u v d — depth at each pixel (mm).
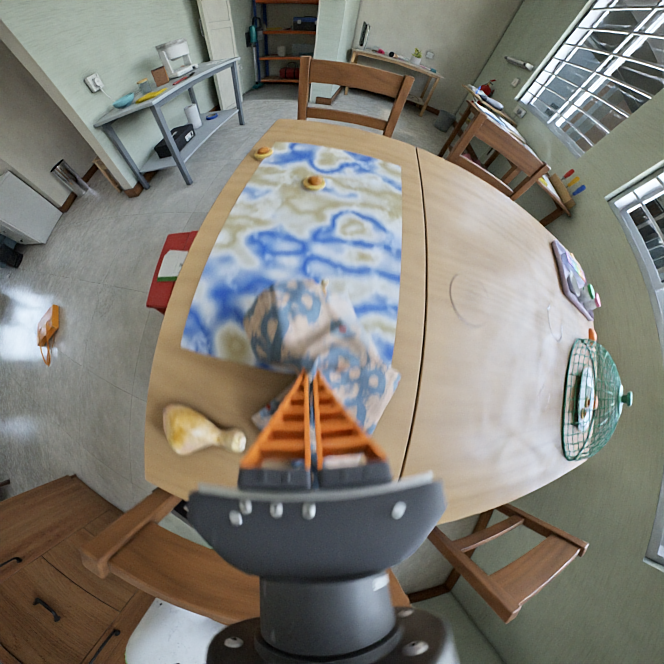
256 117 1355
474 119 381
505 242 344
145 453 192
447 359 269
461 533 869
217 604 76
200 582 95
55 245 835
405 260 290
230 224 268
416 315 275
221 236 263
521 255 348
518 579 128
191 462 203
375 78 361
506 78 638
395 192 318
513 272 329
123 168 754
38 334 628
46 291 760
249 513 70
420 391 256
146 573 71
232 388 230
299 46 1015
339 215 291
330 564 53
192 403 219
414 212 314
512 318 304
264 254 265
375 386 216
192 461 204
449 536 860
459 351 274
